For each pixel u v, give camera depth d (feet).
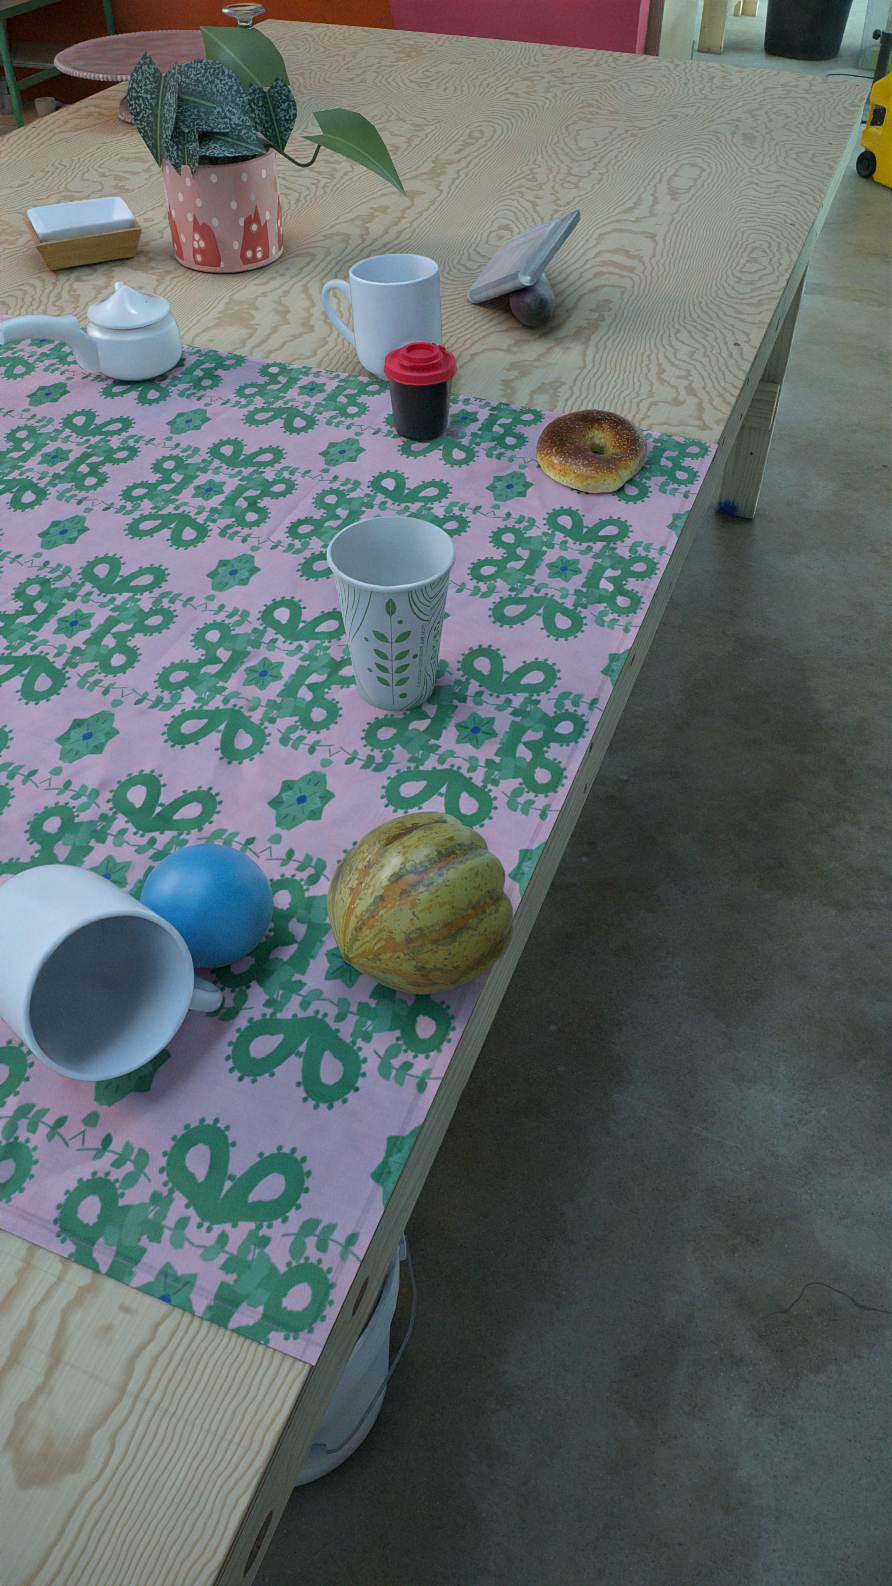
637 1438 4.131
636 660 2.973
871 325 11.047
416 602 2.251
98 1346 1.557
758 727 6.881
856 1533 3.901
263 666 2.592
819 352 10.580
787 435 9.431
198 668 2.585
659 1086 5.172
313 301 4.041
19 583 2.813
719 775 6.588
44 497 3.096
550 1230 4.695
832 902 5.933
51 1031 1.832
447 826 1.859
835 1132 5.011
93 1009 1.908
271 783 2.330
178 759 2.377
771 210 4.791
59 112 5.806
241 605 2.753
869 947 5.730
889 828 6.306
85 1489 1.429
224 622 2.706
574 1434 4.141
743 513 8.498
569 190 4.925
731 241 4.516
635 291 4.134
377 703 2.479
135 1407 1.502
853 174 14.428
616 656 2.629
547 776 2.352
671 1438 4.131
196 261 4.195
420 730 2.446
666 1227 4.706
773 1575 3.812
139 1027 1.822
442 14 10.984
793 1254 4.624
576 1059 5.269
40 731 2.434
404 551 2.423
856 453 9.241
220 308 3.996
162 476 3.175
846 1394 4.236
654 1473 4.047
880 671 7.269
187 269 4.253
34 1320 1.580
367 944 1.819
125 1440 1.473
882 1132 5.011
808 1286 4.530
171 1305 1.600
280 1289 1.615
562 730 2.450
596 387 3.585
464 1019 1.939
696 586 7.894
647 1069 5.234
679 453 3.289
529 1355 4.341
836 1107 5.098
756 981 5.581
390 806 2.288
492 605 2.761
